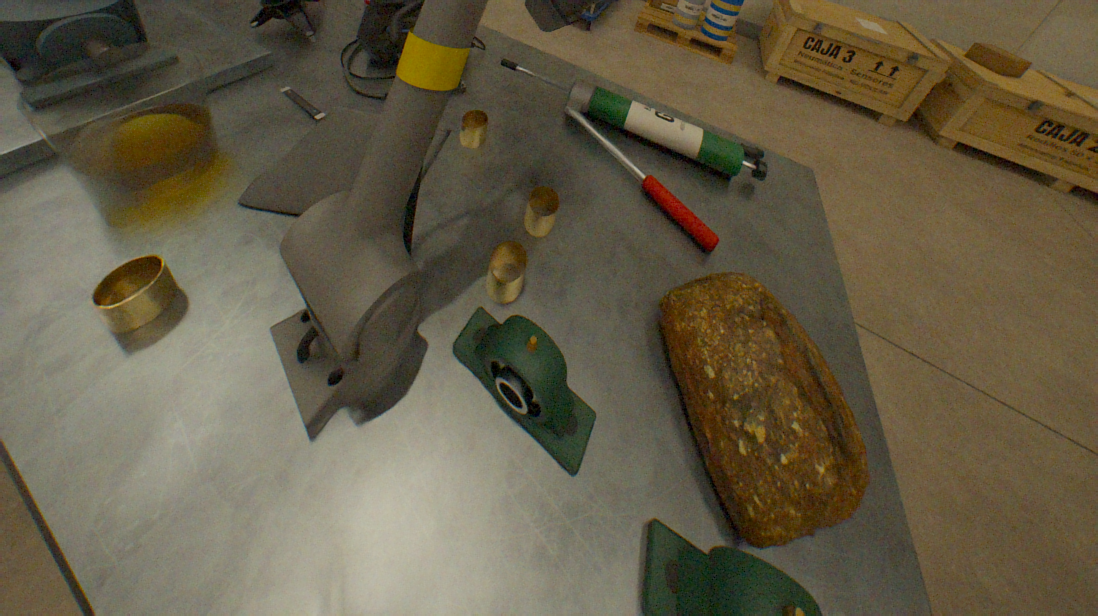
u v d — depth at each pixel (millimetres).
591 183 526
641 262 437
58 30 466
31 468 238
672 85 2296
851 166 1929
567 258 425
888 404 1029
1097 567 830
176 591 212
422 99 259
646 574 243
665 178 561
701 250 466
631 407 321
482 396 309
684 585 236
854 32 2251
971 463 950
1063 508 907
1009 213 1840
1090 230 1845
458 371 320
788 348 319
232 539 230
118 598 207
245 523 235
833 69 2383
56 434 251
